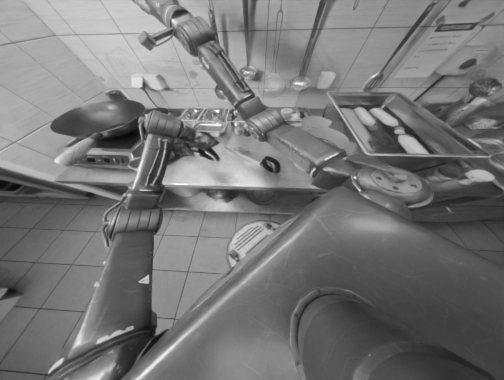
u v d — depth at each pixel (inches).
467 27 20.83
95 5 20.53
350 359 2.06
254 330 3.70
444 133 18.71
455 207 27.99
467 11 19.50
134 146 23.11
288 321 3.79
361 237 5.06
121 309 6.57
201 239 47.35
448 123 29.29
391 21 20.68
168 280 40.58
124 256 8.66
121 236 9.99
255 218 51.46
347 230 5.22
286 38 22.94
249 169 24.25
